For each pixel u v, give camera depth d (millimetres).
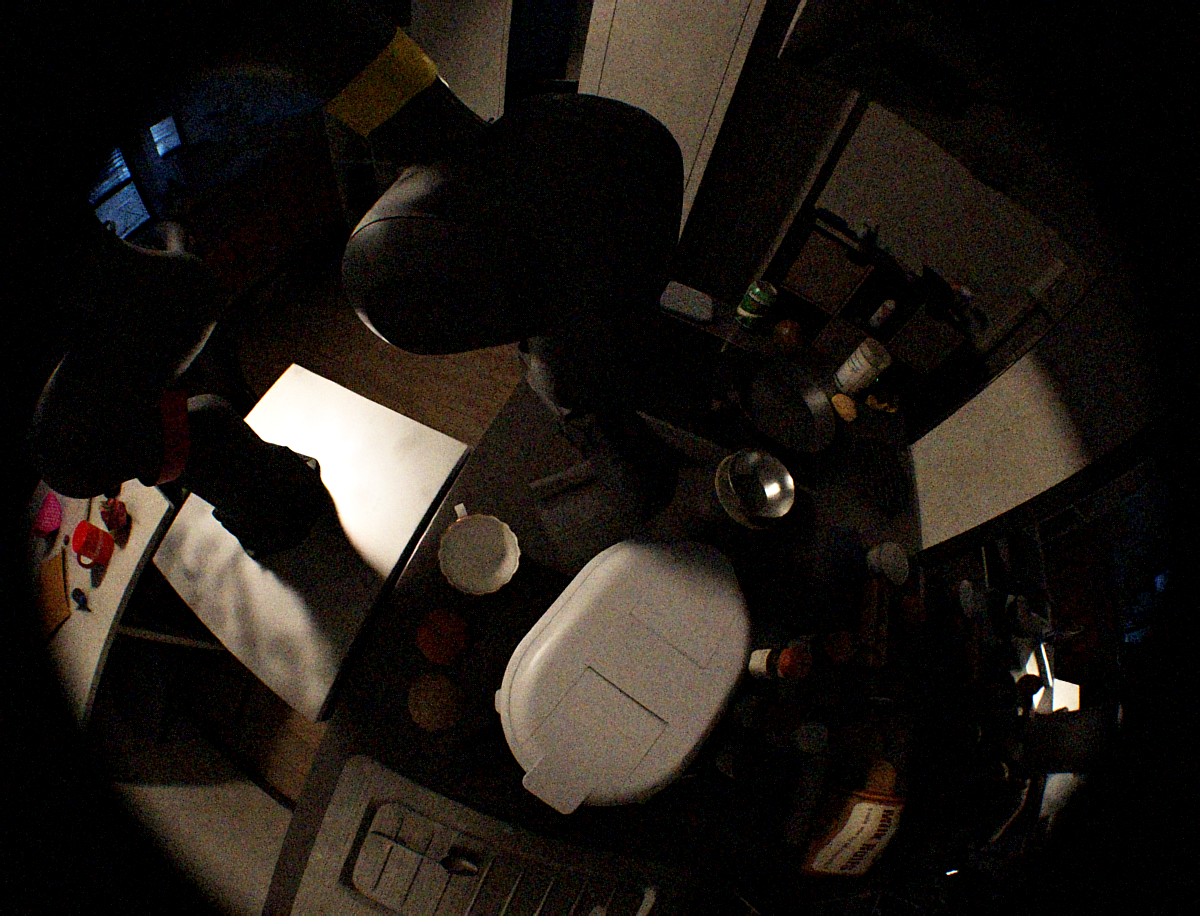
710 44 623
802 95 877
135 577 414
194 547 378
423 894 241
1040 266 838
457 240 128
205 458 249
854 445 663
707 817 340
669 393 229
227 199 1375
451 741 346
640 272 153
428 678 364
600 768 149
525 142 103
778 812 346
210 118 1157
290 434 501
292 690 340
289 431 503
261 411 508
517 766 346
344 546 445
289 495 395
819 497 598
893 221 1170
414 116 145
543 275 152
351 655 394
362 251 127
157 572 832
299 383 548
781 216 1369
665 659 181
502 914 245
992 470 460
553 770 145
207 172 1615
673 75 747
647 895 281
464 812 305
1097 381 240
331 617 398
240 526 345
